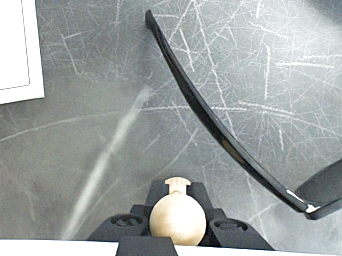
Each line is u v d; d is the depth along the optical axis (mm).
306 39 179
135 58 180
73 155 171
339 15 181
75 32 183
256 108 173
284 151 168
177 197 60
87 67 179
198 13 184
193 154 169
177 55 179
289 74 176
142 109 174
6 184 169
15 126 174
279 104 173
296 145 168
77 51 181
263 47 179
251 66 177
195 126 172
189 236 56
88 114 174
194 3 185
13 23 184
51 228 164
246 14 183
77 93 177
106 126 173
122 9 185
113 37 182
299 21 181
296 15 182
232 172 167
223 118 172
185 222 56
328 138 169
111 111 174
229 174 167
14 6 186
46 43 183
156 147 170
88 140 172
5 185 169
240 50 179
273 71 176
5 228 165
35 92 176
